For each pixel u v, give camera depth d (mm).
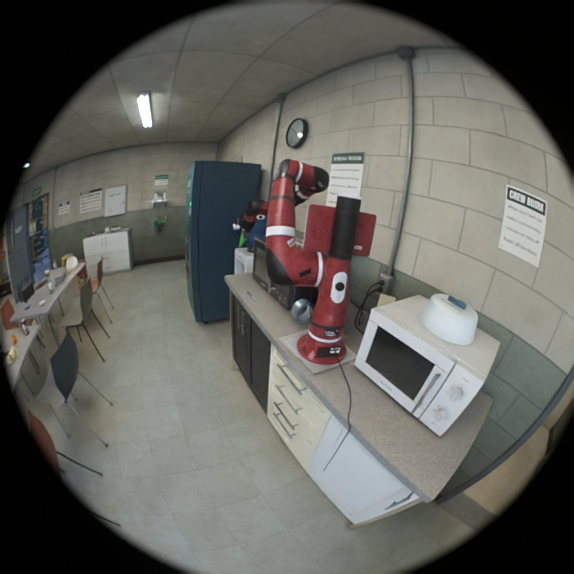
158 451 1023
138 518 454
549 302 406
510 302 587
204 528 600
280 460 1197
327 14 334
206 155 3903
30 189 1327
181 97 1434
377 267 1207
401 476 421
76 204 2594
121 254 3428
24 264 1793
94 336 1841
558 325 358
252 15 340
